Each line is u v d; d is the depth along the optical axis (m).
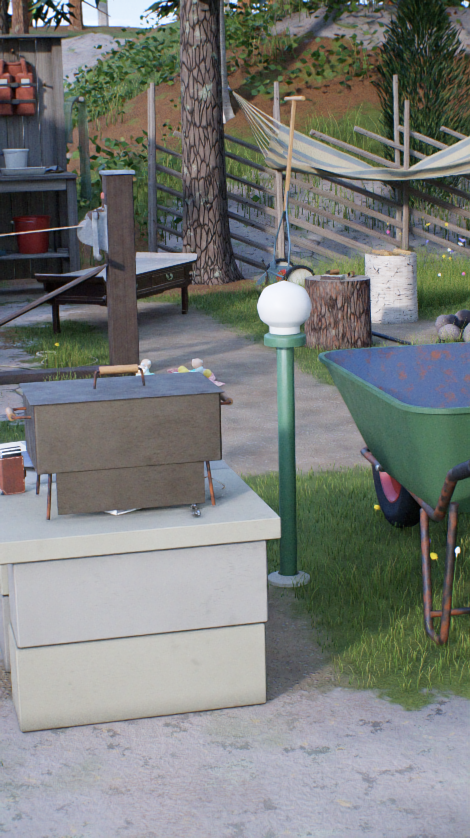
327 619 3.632
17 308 9.586
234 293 10.095
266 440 5.640
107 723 3.071
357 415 3.919
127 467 3.060
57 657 3.010
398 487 4.424
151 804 2.707
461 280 9.906
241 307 9.251
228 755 2.906
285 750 2.923
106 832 2.605
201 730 3.026
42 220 10.210
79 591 2.990
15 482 3.274
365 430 3.892
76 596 2.990
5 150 10.238
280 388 3.840
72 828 2.622
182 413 3.064
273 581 3.933
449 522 3.354
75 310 9.424
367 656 3.412
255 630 3.106
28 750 2.948
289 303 3.742
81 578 2.985
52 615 2.986
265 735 2.995
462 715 3.070
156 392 3.076
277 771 2.831
